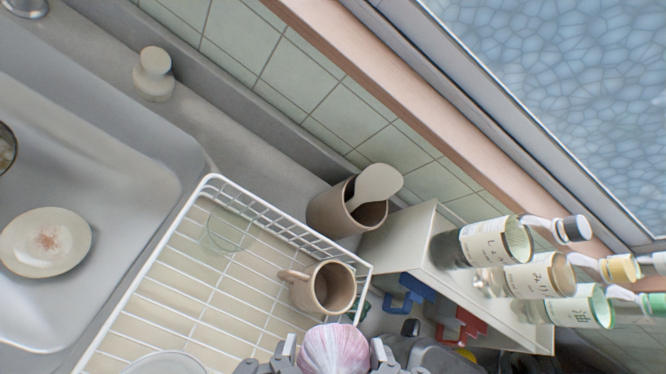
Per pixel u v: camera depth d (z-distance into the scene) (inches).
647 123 16.93
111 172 24.92
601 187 21.08
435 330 27.58
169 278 18.50
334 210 20.80
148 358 14.59
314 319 21.34
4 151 23.57
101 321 16.52
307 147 23.17
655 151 18.01
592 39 14.78
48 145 23.39
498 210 22.42
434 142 18.06
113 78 20.31
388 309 23.77
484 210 22.97
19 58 21.14
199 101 22.80
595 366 38.64
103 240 23.39
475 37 16.53
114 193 24.61
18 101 23.26
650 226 22.53
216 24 18.10
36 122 23.43
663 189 19.78
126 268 23.58
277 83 20.12
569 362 40.78
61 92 22.80
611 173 20.18
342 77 17.94
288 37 17.08
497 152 20.17
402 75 17.48
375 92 16.71
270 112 21.62
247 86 21.34
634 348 32.18
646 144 17.87
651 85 15.43
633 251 24.42
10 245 20.41
